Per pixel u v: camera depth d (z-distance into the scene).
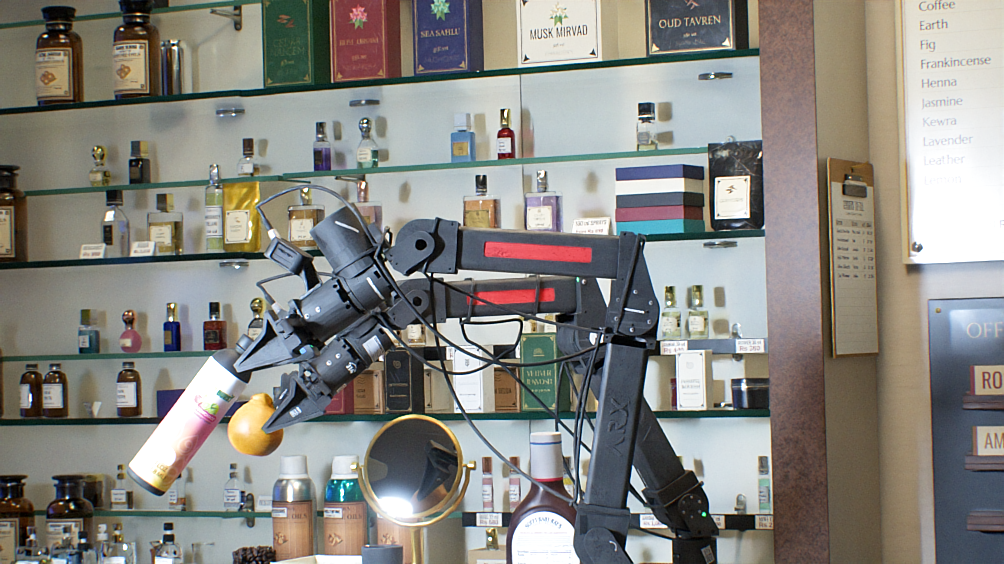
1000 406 4.123
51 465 5.054
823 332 4.049
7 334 5.106
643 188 4.217
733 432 4.392
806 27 4.058
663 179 4.202
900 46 4.246
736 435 4.389
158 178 4.943
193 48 4.908
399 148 4.698
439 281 2.910
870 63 4.290
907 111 4.239
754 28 4.381
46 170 5.065
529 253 2.850
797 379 4.060
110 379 4.990
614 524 2.833
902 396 4.259
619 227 4.235
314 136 4.782
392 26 4.489
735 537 4.389
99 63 5.009
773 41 4.083
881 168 4.280
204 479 4.888
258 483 4.832
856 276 4.156
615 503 2.839
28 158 5.086
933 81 4.219
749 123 4.383
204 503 4.888
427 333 4.668
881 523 4.274
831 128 4.118
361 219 2.847
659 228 4.200
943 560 4.208
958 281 4.217
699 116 4.426
